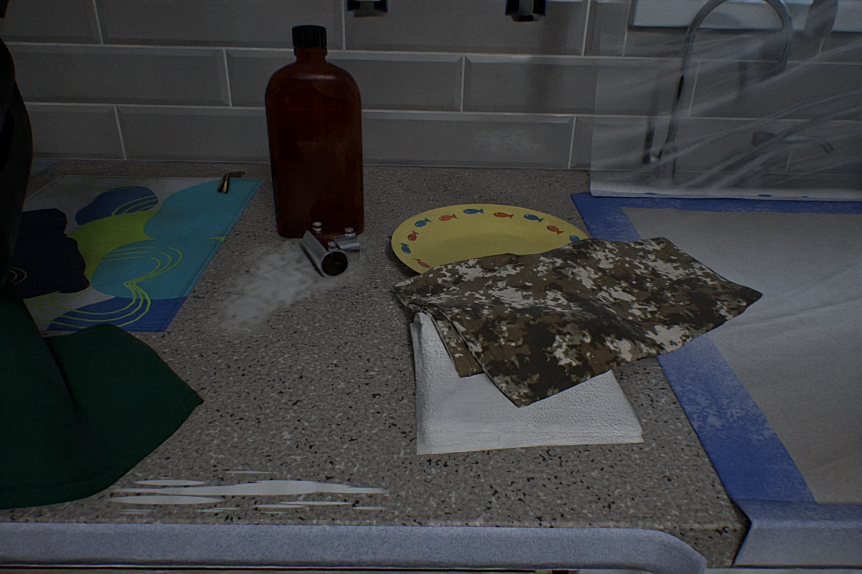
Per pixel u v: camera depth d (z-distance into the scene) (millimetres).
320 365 507
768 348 537
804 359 526
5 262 318
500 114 905
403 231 689
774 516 376
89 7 835
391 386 486
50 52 858
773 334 558
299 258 669
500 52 866
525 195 844
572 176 914
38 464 367
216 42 855
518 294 558
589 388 477
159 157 927
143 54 861
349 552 385
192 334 541
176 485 396
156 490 392
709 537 383
